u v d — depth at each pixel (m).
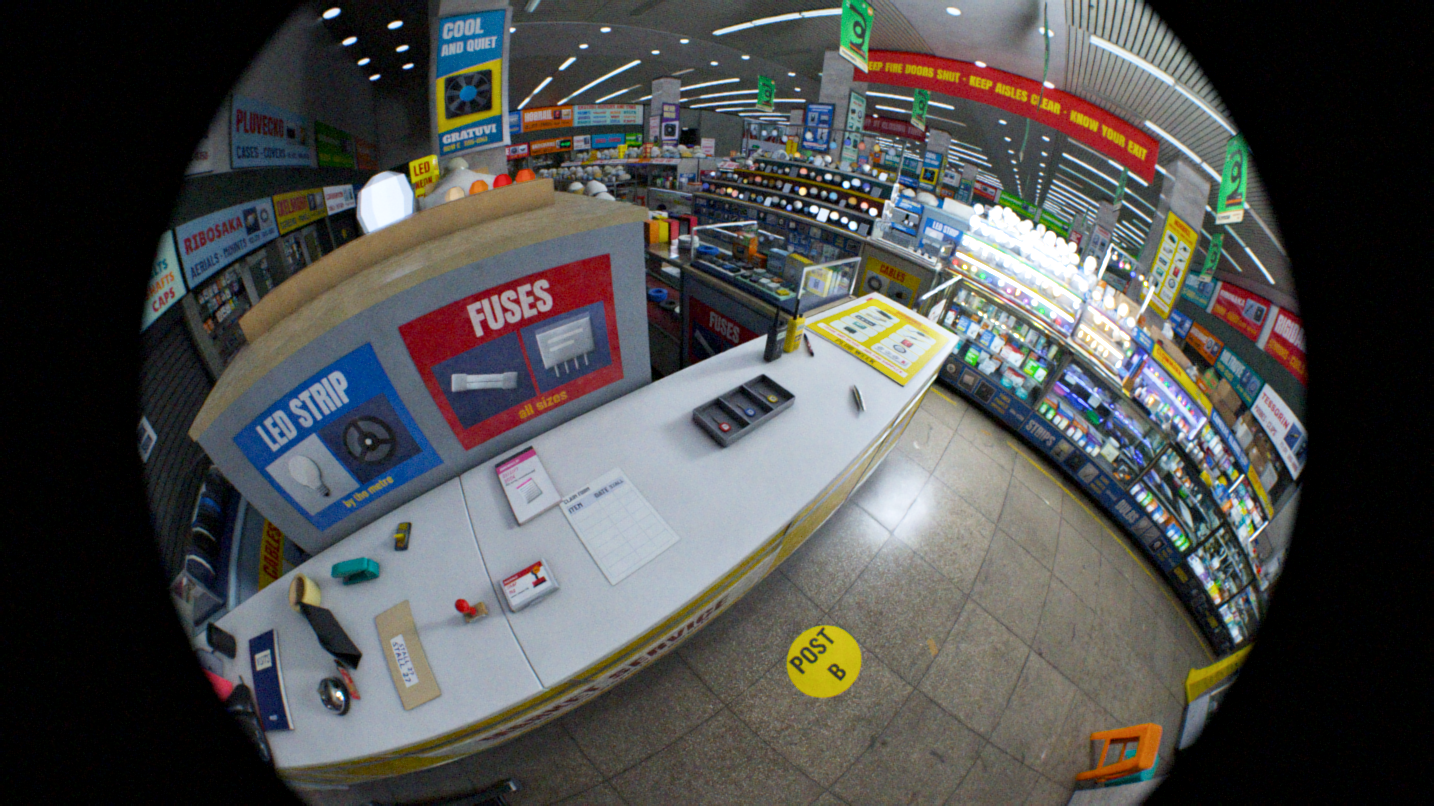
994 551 1.420
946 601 1.236
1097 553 1.248
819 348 1.063
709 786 0.648
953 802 0.405
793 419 0.805
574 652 0.381
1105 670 0.580
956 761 0.584
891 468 1.891
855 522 1.606
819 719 0.874
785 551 1.077
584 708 0.847
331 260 0.328
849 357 1.040
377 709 0.168
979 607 1.180
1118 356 1.348
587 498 0.595
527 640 0.378
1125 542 1.236
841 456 0.725
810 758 0.739
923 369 1.037
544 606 0.428
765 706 0.928
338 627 0.234
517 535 0.514
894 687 0.947
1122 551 1.186
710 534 0.568
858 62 2.556
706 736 0.822
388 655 0.258
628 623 0.432
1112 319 1.349
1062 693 0.632
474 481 0.582
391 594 0.349
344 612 0.269
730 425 0.769
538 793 0.489
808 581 1.362
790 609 1.259
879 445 1.160
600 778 0.618
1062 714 0.529
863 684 0.977
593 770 0.641
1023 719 0.624
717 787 0.646
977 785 0.433
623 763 0.691
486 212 0.566
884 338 1.157
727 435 0.745
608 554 0.517
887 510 1.663
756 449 0.726
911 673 0.985
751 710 0.915
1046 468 1.908
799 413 0.822
